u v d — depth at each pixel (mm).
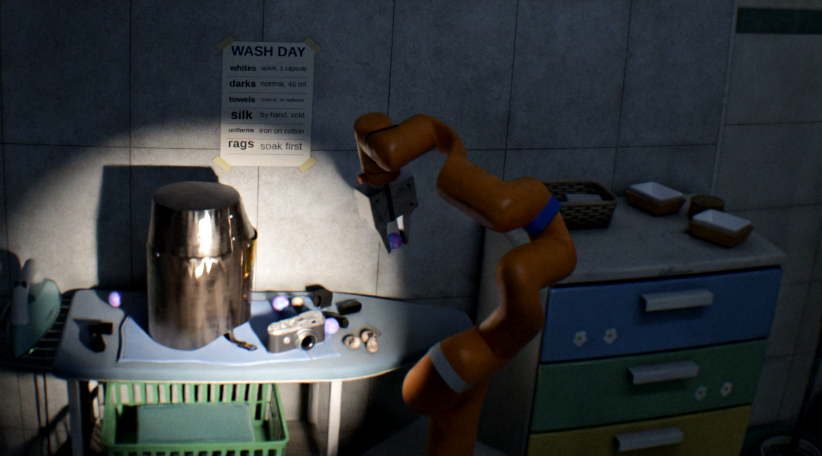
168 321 1793
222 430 1913
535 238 1534
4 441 2110
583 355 1762
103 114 2032
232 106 2064
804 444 2314
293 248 2130
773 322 2357
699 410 1827
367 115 1749
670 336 1785
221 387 2158
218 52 2045
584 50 2154
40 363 2093
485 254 2152
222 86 2055
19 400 2100
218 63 2049
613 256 1814
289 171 2103
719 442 1849
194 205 1798
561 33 2140
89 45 2007
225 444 1801
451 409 1574
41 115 2014
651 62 2181
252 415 2106
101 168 2047
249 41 2051
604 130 2189
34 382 2098
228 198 1852
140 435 1868
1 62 1987
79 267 2072
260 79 2064
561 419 1779
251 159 2086
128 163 2054
